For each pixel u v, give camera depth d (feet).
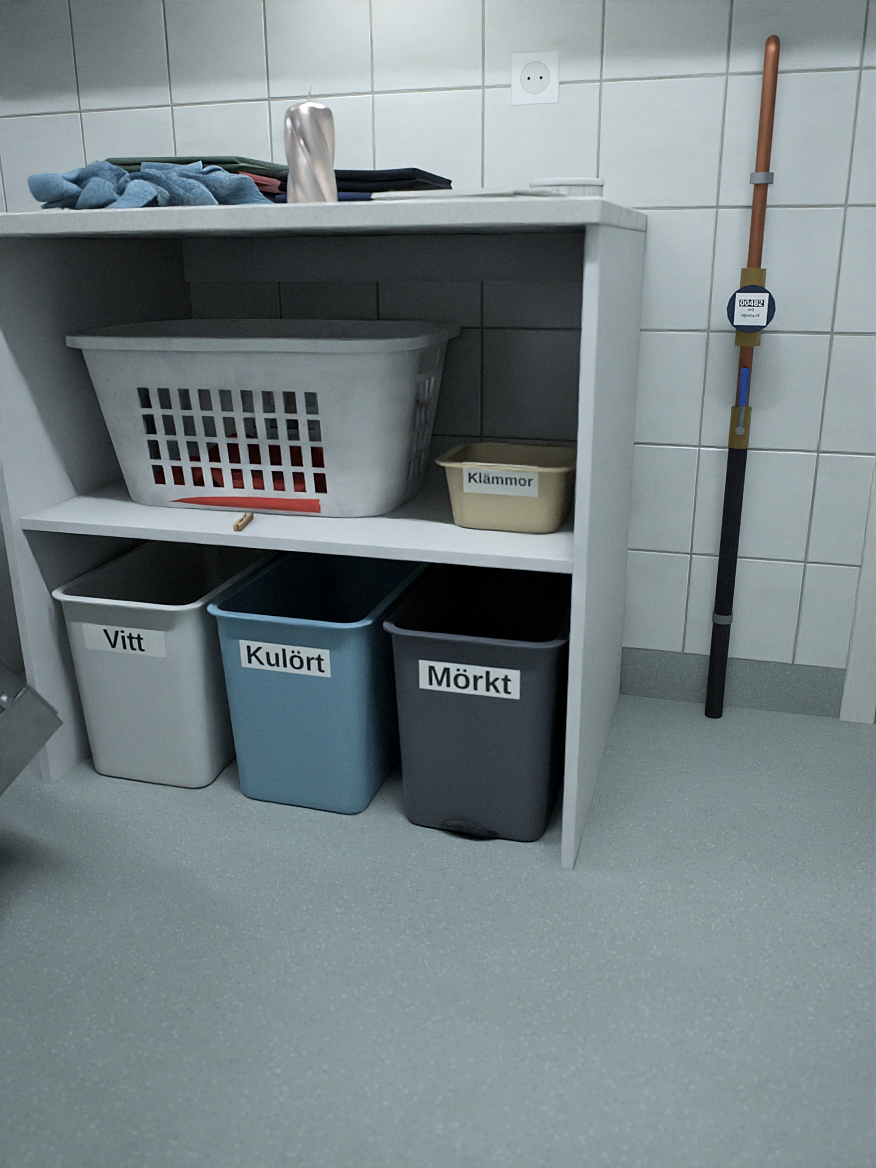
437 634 4.523
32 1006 3.779
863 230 5.163
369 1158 3.131
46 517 4.954
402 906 4.351
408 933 4.178
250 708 4.995
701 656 6.164
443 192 4.090
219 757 5.420
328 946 4.103
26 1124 3.258
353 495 4.811
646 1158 3.118
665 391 5.716
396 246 5.800
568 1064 3.490
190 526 4.762
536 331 5.818
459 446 4.906
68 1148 3.169
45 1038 3.622
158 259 5.943
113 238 5.495
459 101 5.537
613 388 4.527
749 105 5.131
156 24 5.883
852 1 4.855
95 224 4.183
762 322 5.144
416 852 4.742
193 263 6.199
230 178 4.883
